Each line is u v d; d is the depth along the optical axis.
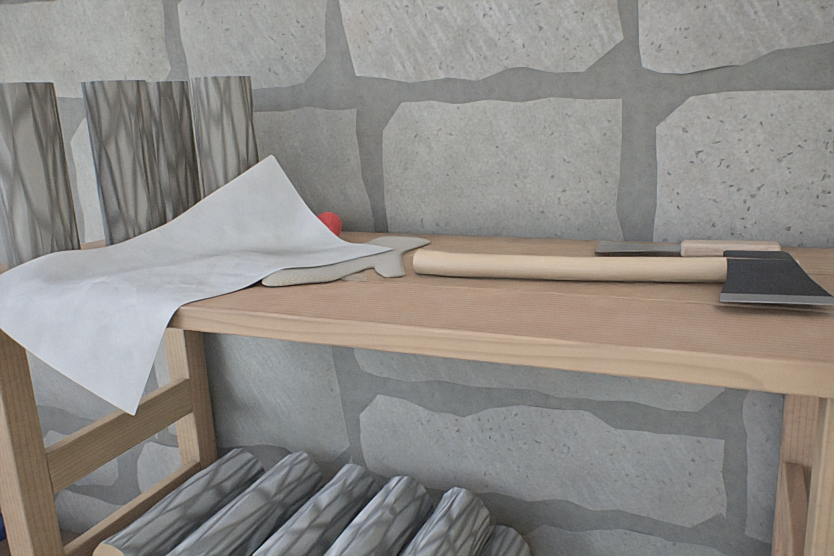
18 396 0.905
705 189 0.858
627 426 0.982
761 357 0.503
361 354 1.118
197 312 0.695
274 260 0.832
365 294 0.711
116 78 1.170
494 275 0.740
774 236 0.840
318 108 1.049
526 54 0.908
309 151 1.056
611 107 0.886
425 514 1.019
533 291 0.695
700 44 0.824
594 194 0.912
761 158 0.825
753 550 0.955
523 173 0.939
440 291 0.709
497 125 0.940
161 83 0.980
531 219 0.951
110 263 0.876
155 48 1.129
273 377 1.184
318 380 1.154
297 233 0.966
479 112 0.951
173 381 1.181
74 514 1.485
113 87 0.874
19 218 0.835
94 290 0.754
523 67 0.920
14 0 1.229
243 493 1.036
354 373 1.139
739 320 0.582
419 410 1.105
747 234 0.852
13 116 0.808
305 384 1.163
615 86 0.881
